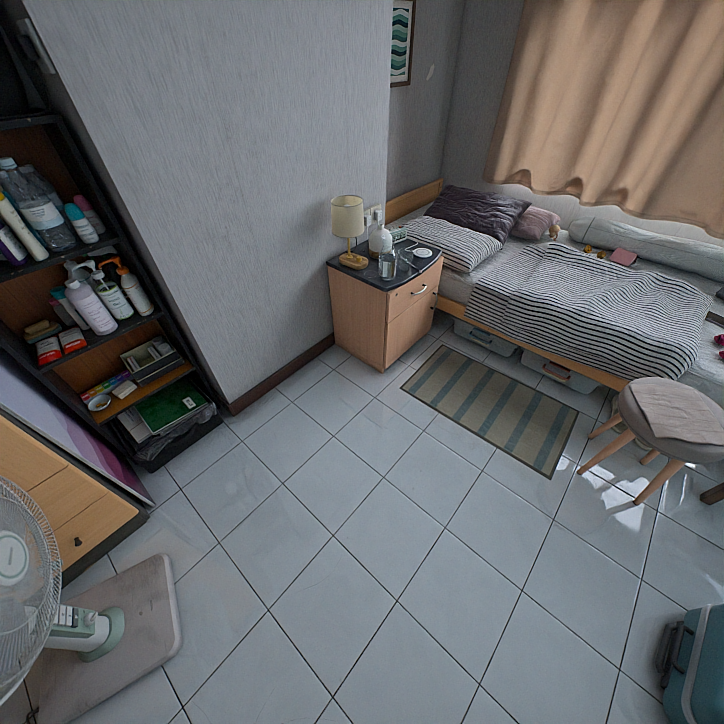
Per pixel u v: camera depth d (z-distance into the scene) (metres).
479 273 1.699
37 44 0.620
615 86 1.577
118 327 1.080
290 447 1.426
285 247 1.313
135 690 0.885
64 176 0.936
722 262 1.554
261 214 1.160
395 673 0.908
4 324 0.973
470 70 1.992
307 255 1.425
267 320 1.430
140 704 0.865
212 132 0.917
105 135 0.751
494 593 1.038
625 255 1.701
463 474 1.327
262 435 1.471
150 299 1.178
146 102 0.778
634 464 1.344
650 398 1.058
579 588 1.042
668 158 1.512
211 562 1.112
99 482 0.985
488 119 2.075
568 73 1.621
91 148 0.779
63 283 1.055
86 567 1.090
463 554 1.120
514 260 1.748
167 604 0.994
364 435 1.465
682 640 0.904
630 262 1.682
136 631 0.942
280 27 0.916
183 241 1.002
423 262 1.483
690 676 0.800
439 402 1.586
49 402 1.031
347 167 1.356
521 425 1.486
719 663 0.763
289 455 1.399
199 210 0.994
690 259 1.615
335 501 1.257
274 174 1.124
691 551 1.109
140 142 0.806
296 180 1.202
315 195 1.301
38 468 0.811
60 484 0.874
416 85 1.854
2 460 0.741
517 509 1.224
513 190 2.210
